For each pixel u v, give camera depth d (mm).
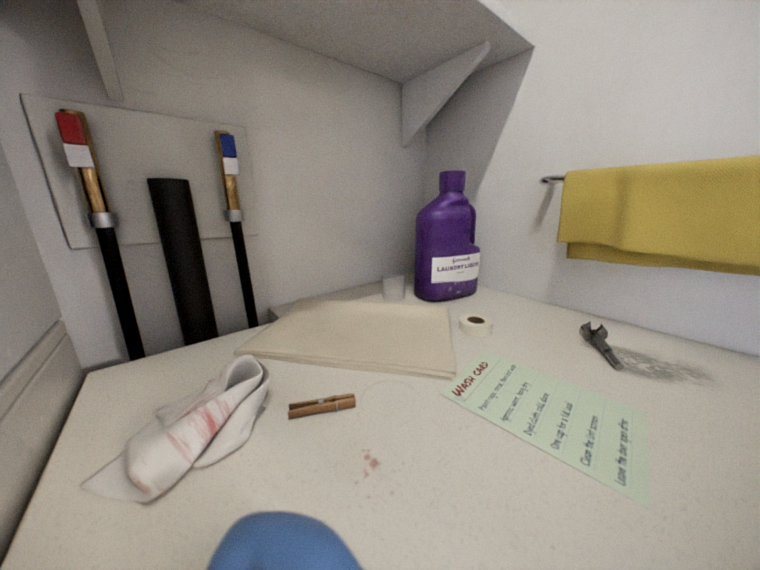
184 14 412
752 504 197
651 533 181
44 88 345
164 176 426
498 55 557
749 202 317
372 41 504
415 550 173
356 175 659
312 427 269
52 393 280
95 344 423
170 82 417
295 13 428
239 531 142
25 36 328
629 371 351
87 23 297
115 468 227
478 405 293
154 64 402
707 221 345
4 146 334
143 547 176
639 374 345
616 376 342
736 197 323
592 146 489
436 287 587
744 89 356
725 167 326
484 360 375
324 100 573
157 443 224
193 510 197
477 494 206
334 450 244
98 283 411
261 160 520
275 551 133
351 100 612
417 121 666
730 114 368
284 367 368
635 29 423
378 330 459
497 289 685
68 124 316
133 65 389
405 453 240
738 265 344
